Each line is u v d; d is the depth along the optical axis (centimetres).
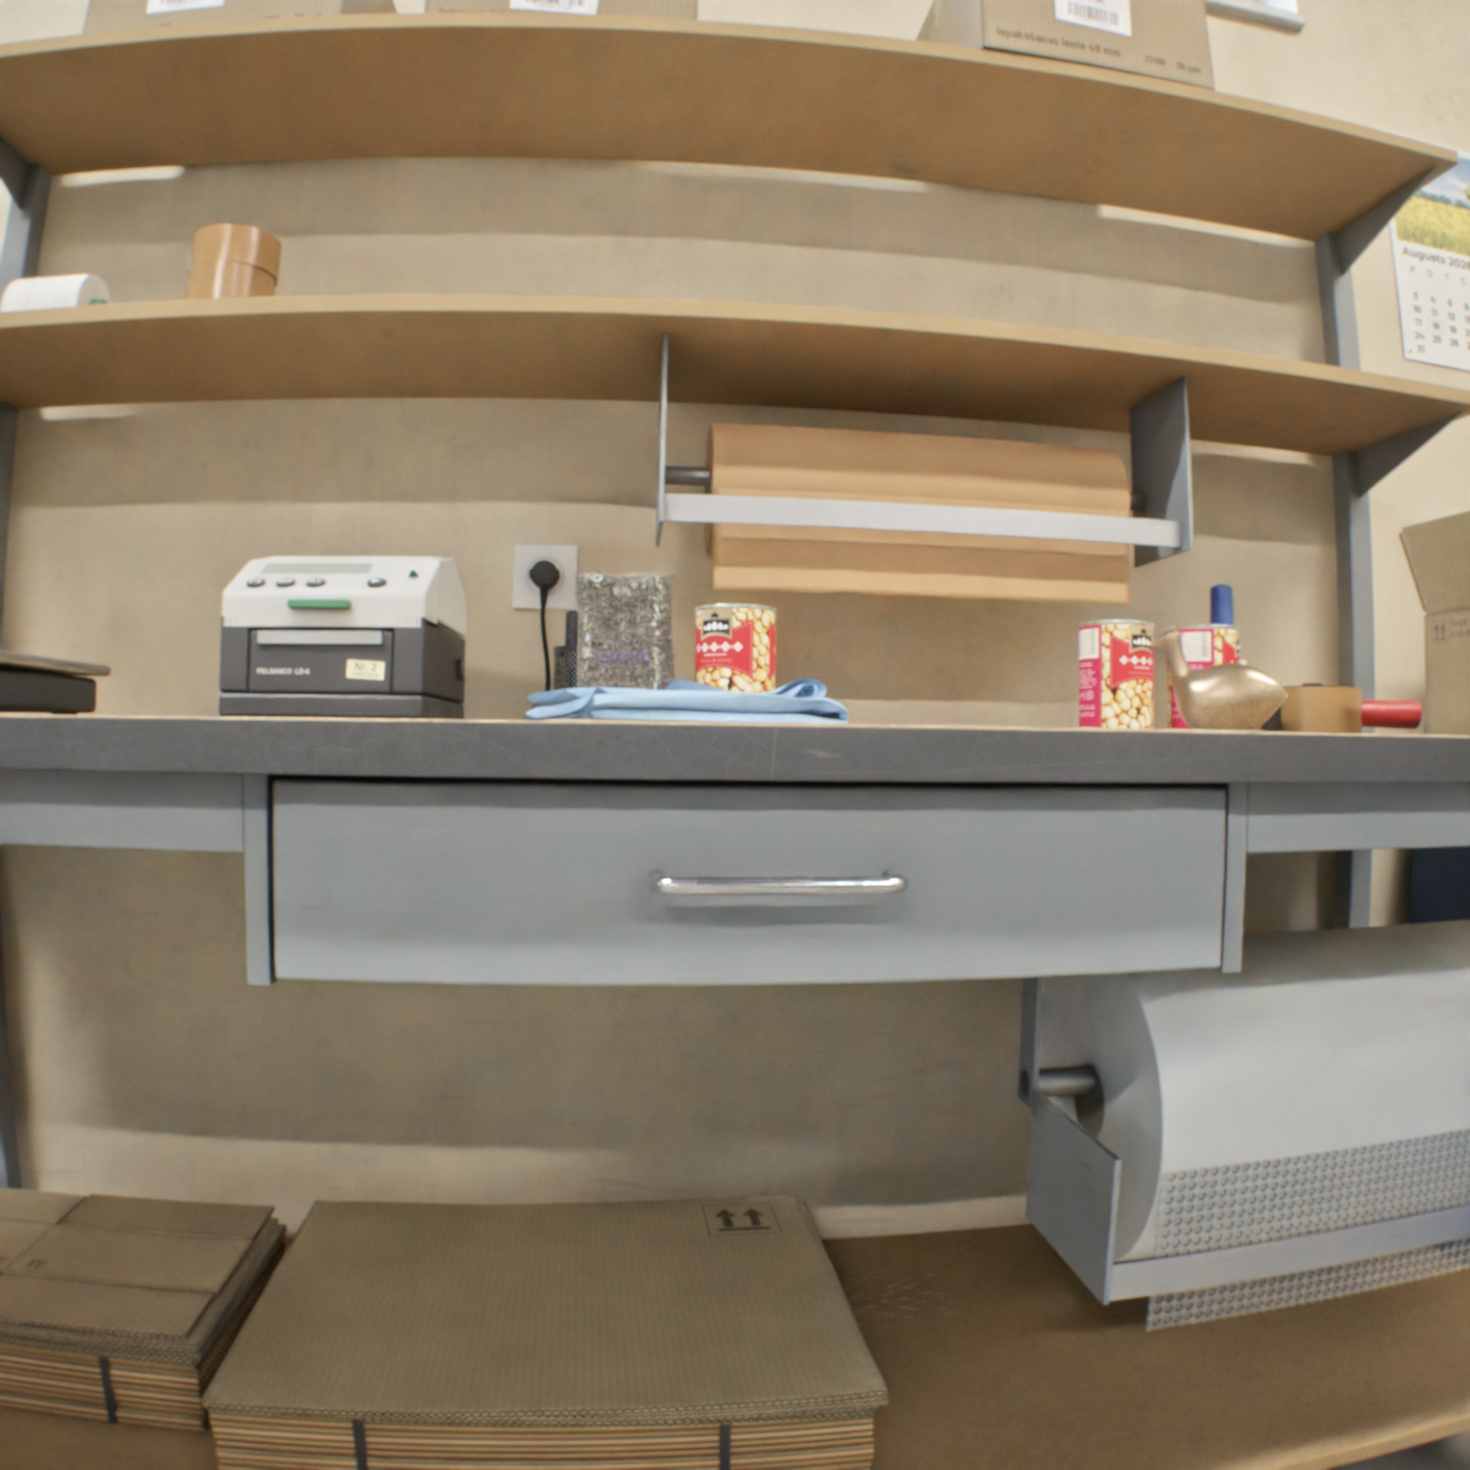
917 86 119.0
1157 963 67.1
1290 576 151.8
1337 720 107.4
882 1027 144.0
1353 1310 111.9
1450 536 88.8
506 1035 138.1
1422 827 70.4
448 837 61.9
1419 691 154.6
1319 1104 89.7
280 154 130.6
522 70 115.6
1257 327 151.7
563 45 111.0
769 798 64.2
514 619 138.6
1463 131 157.7
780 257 143.0
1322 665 152.4
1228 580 150.5
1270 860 151.1
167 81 110.3
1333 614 152.7
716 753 60.7
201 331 107.2
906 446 122.9
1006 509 123.0
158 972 132.6
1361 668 146.3
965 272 146.1
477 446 138.1
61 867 131.0
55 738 56.2
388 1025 136.3
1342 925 147.4
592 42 110.6
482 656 138.1
